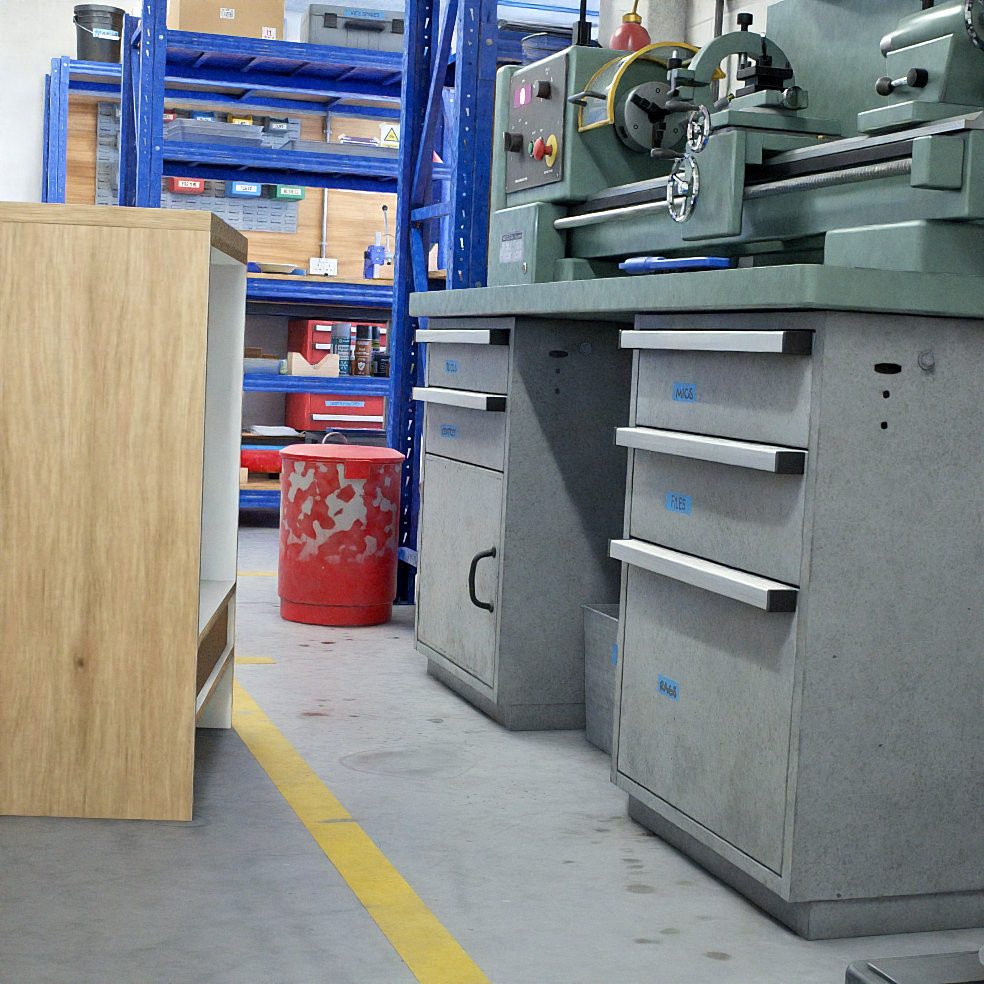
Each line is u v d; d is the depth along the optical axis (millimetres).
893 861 2013
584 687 3064
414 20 4337
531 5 9426
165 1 5818
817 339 1935
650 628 2373
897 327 1948
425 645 3463
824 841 1981
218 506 2917
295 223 9092
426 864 2223
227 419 2905
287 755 2775
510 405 2972
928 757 2015
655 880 2199
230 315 2890
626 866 2255
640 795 2395
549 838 2370
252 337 9173
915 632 1993
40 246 2292
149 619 2345
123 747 2358
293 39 9091
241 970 1816
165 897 2042
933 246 2032
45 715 2347
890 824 2007
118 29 8392
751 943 1975
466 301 3097
